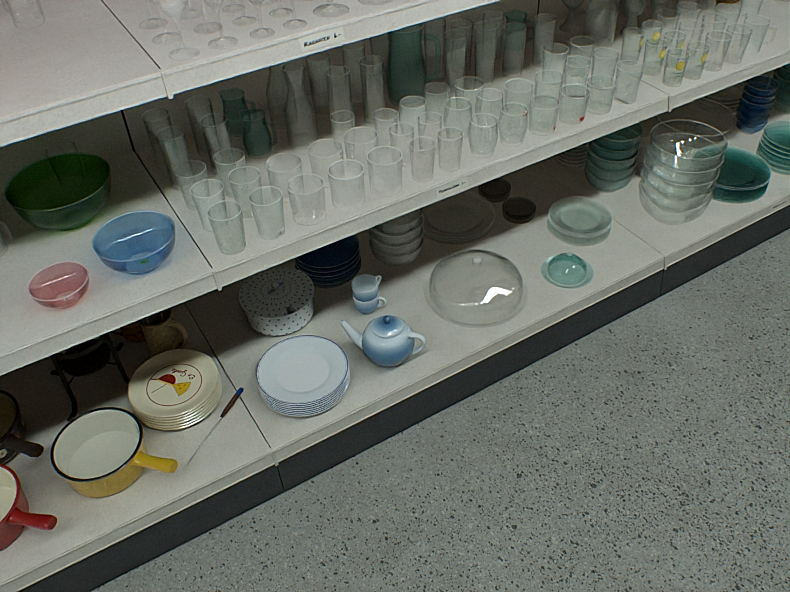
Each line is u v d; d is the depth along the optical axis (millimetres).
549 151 1901
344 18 1391
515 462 1958
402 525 1835
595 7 2495
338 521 1850
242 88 1985
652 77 2119
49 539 1659
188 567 1771
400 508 1870
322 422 1877
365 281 2146
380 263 2322
